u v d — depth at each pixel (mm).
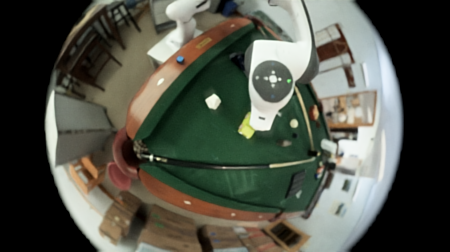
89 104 394
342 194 930
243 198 493
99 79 615
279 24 1219
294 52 141
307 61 136
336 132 2100
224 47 426
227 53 475
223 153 456
